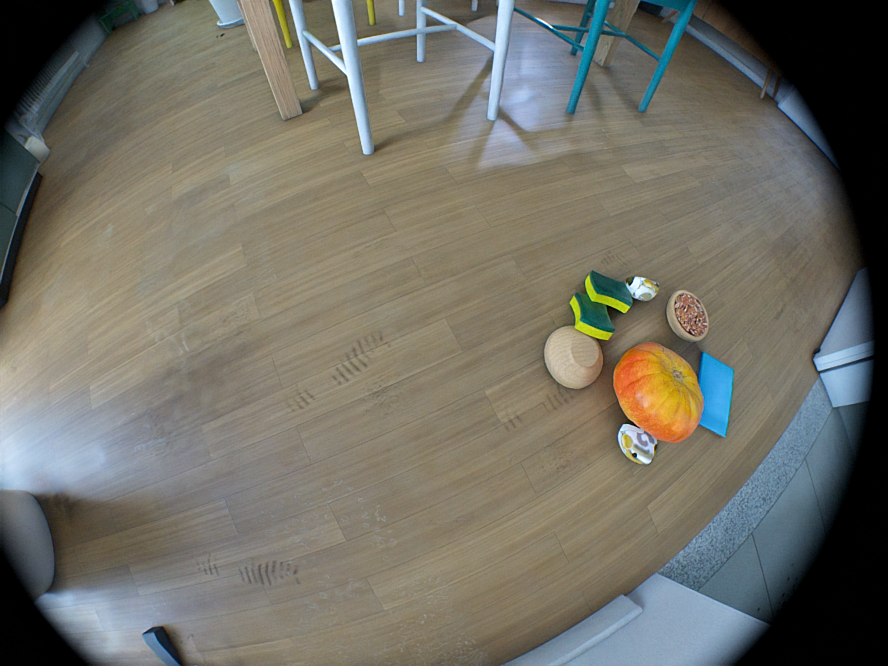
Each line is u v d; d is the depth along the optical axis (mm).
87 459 470
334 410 512
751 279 593
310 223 631
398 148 702
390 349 544
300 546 440
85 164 798
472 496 467
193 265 608
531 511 455
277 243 617
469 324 556
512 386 521
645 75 928
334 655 375
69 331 566
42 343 557
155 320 569
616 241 615
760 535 395
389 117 747
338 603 409
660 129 780
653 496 449
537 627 387
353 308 568
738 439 469
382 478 478
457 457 487
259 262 604
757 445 460
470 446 492
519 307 565
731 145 797
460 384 524
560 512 452
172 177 711
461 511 459
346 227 625
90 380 526
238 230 633
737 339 540
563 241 612
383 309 567
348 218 632
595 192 661
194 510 452
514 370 530
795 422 467
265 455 488
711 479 449
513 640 381
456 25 608
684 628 252
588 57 591
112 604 371
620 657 272
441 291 576
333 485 474
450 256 599
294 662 367
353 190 658
